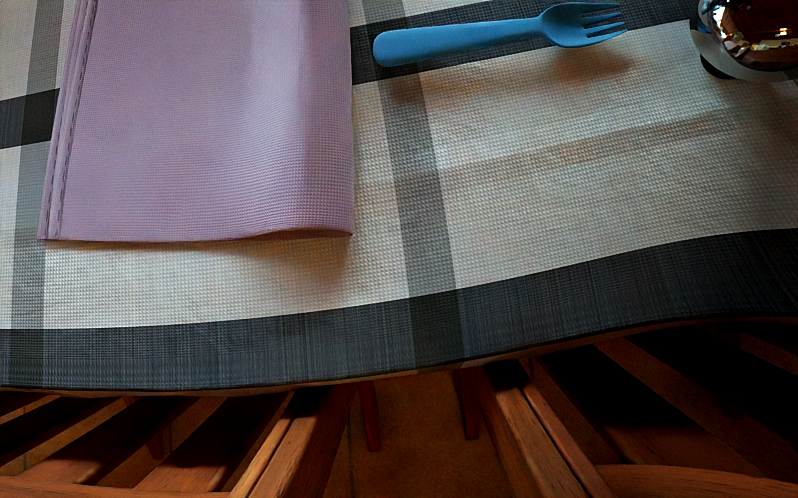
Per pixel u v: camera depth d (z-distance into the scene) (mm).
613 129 301
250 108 374
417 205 323
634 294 260
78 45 444
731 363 303
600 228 282
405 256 313
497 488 813
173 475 299
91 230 375
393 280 309
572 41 324
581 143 305
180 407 450
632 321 255
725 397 279
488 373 305
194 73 401
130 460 1017
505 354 278
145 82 410
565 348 294
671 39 309
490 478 823
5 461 347
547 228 292
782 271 244
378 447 897
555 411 836
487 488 818
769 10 239
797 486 201
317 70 356
